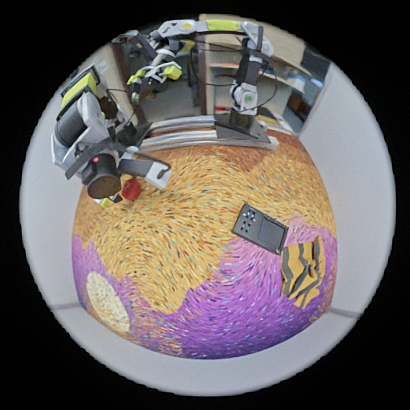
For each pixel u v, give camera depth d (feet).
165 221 0.887
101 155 0.303
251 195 0.960
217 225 0.873
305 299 0.544
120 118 0.743
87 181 0.247
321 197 0.952
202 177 1.028
